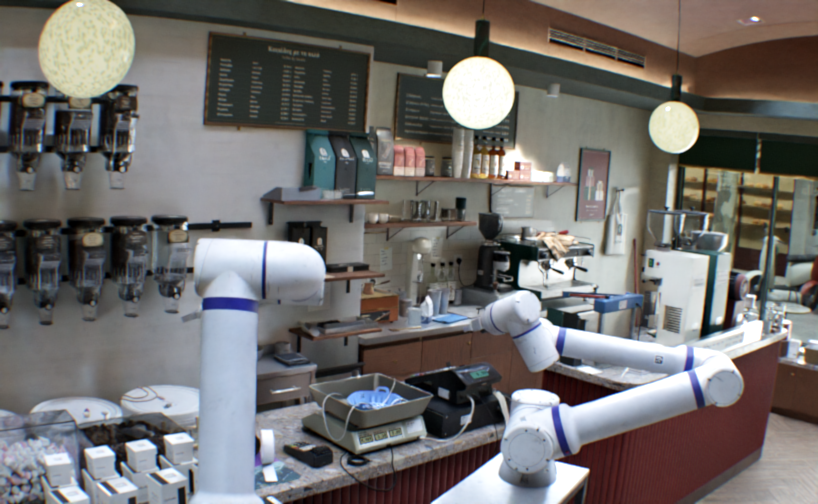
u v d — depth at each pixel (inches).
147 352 137.29
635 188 281.40
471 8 181.40
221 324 58.51
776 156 252.84
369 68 161.94
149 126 131.00
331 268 158.88
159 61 130.07
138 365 136.31
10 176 114.40
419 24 171.02
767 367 190.63
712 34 234.01
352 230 166.64
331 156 154.27
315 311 163.04
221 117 140.32
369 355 173.09
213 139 140.41
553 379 153.91
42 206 119.33
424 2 170.98
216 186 142.46
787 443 211.73
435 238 213.13
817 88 227.69
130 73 126.63
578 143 252.80
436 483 106.55
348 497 95.53
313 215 159.00
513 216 234.24
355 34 150.70
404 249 205.93
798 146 246.06
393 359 178.34
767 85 241.57
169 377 141.18
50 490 71.05
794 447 208.18
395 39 157.90
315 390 103.31
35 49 113.48
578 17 210.60
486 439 110.74
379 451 101.09
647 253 165.73
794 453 203.26
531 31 197.58
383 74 192.49
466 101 112.99
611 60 224.19
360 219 167.70
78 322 126.91
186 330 142.46
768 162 255.40
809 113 225.90
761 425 195.17
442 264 212.19
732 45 247.47
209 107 138.23
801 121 239.21
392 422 102.97
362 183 160.71
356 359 172.85
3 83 102.48
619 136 269.27
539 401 95.17
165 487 76.46
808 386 228.72
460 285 222.91
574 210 256.48
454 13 177.85
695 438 164.14
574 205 256.08
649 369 90.81
